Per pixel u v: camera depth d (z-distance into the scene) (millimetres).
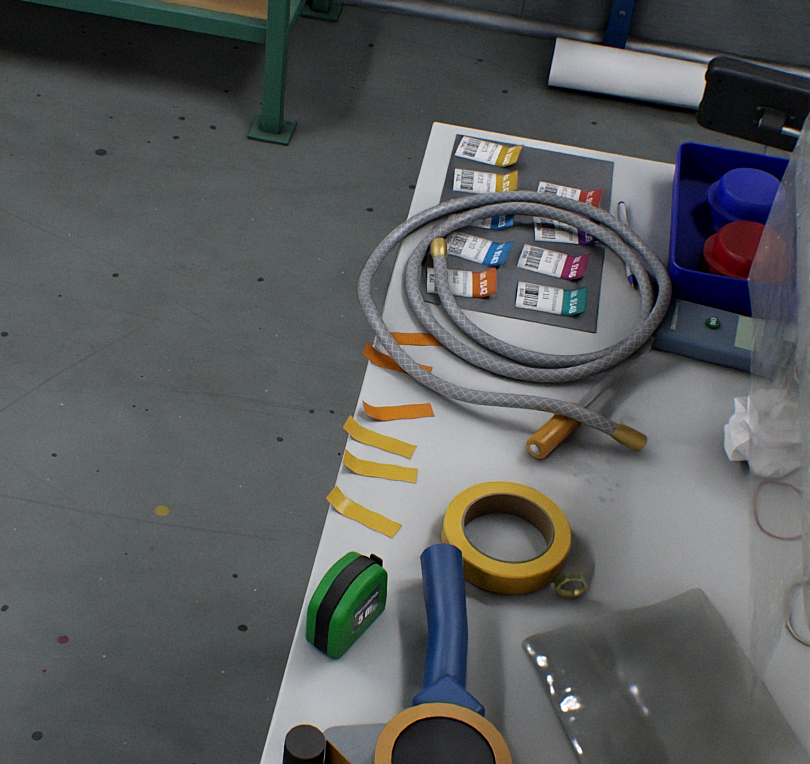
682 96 3519
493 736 1135
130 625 2351
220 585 2425
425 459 1408
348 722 1193
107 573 2420
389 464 1398
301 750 1109
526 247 1649
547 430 1417
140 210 3101
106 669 2288
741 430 1403
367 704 1207
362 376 2809
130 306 2886
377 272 3032
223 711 2255
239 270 2994
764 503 1021
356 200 3198
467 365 1508
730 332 1544
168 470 2592
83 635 2329
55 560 2428
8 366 2736
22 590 2379
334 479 2615
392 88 3524
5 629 2323
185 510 2531
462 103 3507
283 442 2667
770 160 1743
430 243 1617
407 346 1519
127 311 2875
